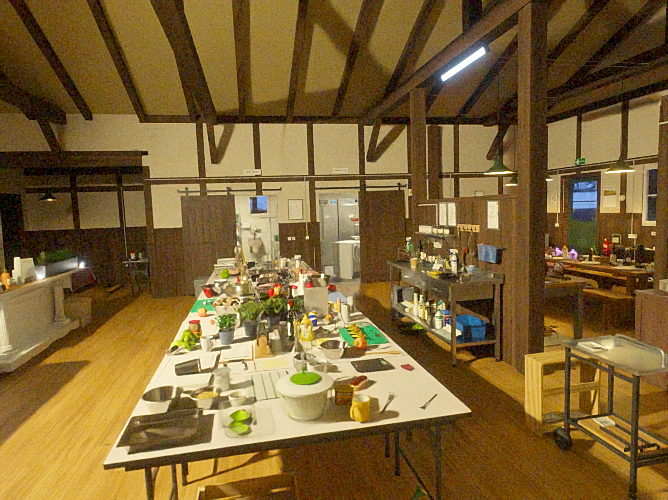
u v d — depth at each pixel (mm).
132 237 10437
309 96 8333
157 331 6162
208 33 6606
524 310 4066
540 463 2741
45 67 6888
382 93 8499
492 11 4305
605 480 2553
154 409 2023
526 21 3821
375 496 2483
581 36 7592
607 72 6378
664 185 4039
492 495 2457
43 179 9937
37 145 7965
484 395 3740
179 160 8497
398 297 6417
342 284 9444
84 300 6606
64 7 5904
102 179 10193
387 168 9392
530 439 3022
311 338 3104
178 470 2802
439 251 5916
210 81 7623
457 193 9779
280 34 6784
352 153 9204
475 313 5043
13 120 7852
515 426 3205
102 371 4645
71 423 3495
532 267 3980
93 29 6300
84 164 8118
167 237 8571
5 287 4660
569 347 2791
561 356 3102
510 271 4318
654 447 2498
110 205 10276
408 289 6450
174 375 2477
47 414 3670
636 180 7748
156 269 8569
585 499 2397
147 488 1811
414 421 1903
